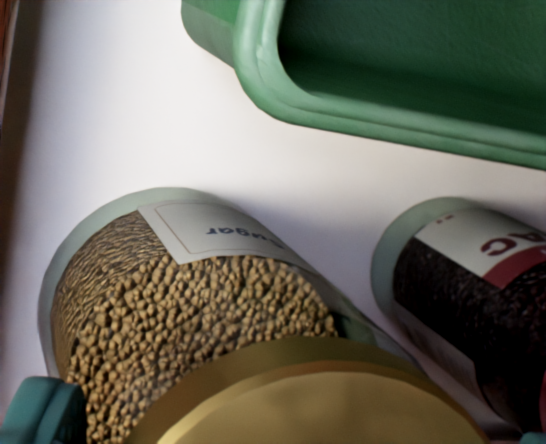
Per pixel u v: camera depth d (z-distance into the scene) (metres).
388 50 0.261
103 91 0.258
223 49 0.204
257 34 0.174
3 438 0.151
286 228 0.271
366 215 0.273
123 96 0.259
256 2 0.174
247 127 0.264
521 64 0.267
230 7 0.198
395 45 0.261
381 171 0.271
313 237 0.272
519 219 0.279
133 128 0.261
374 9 0.259
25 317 0.266
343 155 0.269
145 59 0.258
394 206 0.273
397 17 0.260
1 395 0.269
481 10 0.263
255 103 0.180
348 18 0.259
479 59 0.265
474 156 0.186
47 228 0.262
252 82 0.177
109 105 0.259
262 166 0.267
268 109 0.179
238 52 0.176
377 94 0.194
